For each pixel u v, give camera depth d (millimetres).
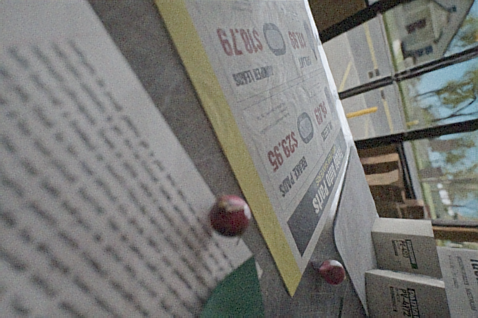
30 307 70
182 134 128
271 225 179
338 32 2987
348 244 327
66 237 80
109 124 97
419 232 408
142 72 115
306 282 213
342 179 369
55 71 85
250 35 198
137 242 98
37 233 74
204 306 110
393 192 3004
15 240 70
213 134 148
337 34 3005
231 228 115
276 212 187
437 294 301
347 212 350
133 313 92
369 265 401
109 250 89
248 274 149
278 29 247
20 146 74
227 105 161
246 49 190
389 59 2812
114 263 90
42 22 85
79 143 87
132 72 111
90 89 94
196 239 123
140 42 117
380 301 339
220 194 144
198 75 144
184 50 138
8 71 75
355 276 327
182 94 133
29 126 77
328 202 279
